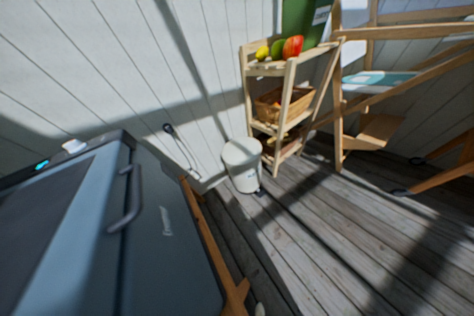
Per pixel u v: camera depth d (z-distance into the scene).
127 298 0.124
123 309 0.118
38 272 0.109
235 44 0.525
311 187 0.850
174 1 0.359
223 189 1.000
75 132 0.383
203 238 0.417
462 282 0.460
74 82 0.332
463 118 0.613
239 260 0.650
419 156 0.804
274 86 0.816
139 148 0.401
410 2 0.561
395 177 0.777
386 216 0.648
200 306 0.203
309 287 0.532
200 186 0.927
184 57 0.445
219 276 0.343
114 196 0.184
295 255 0.616
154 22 0.358
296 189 0.863
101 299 0.103
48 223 0.148
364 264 0.545
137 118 0.460
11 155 0.335
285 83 0.446
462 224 0.567
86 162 0.249
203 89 0.548
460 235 0.544
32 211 0.172
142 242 0.178
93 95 0.364
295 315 0.503
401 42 0.633
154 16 0.352
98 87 0.362
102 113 0.396
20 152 0.341
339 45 0.502
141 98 0.435
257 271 0.604
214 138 0.747
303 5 0.401
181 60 0.444
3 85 0.277
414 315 0.434
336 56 0.529
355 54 0.648
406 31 0.387
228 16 0.457
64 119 0.356
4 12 0.239
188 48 0.439
